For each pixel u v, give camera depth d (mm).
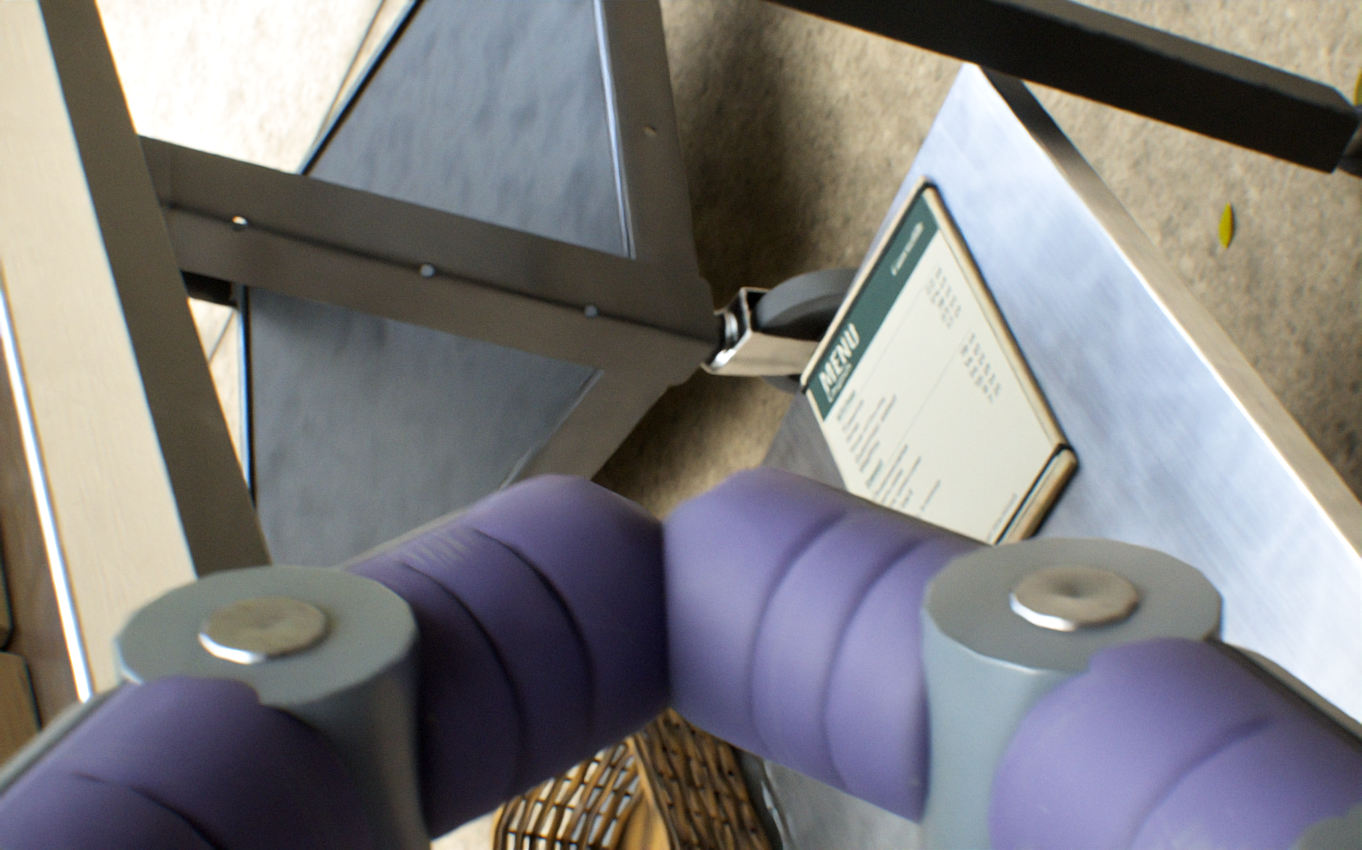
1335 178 1921
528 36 2521
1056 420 1639
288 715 206
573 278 2210
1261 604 1460
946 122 1800
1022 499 1636
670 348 2241
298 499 2739
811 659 221
